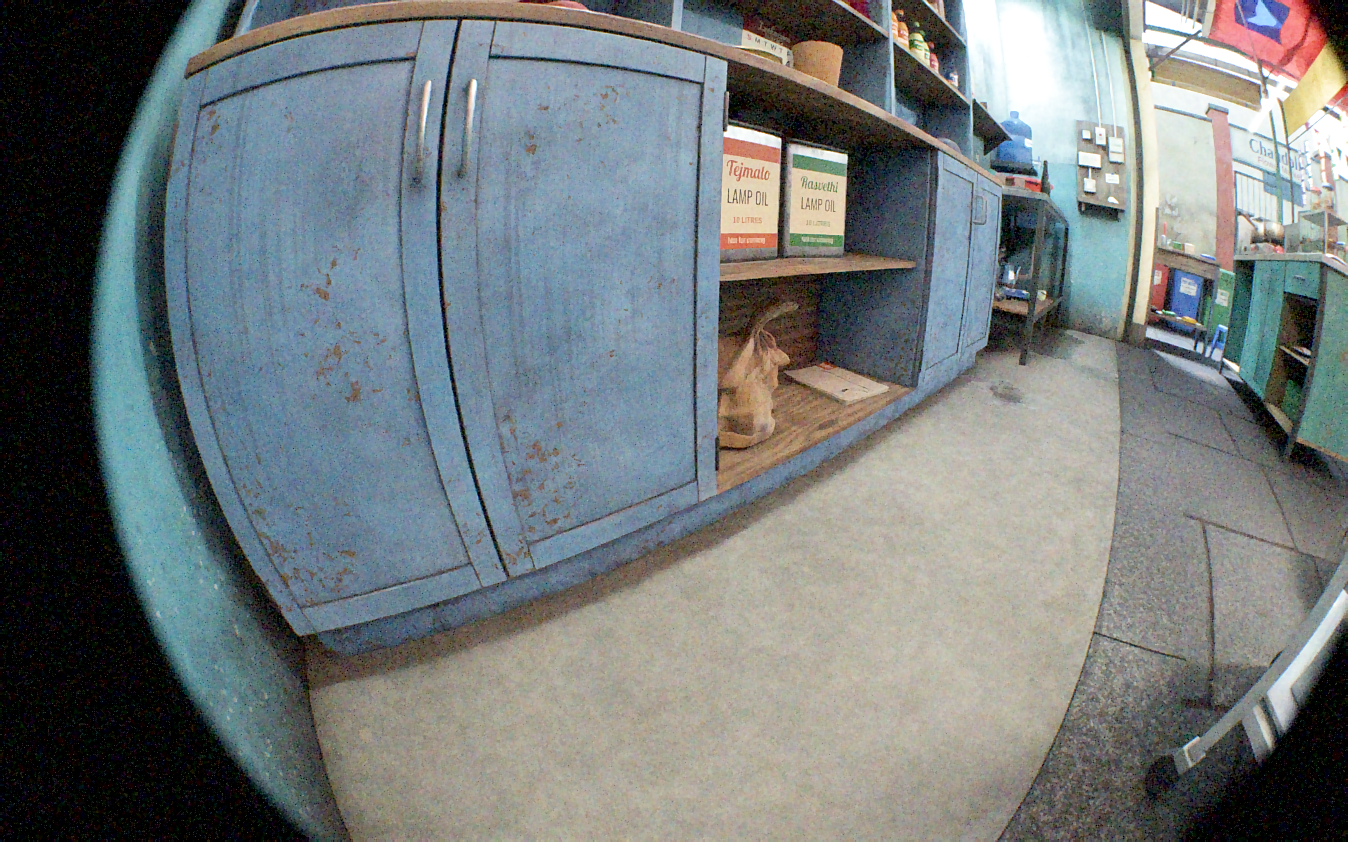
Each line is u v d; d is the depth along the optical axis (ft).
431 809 0.512
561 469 1.689
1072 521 2.384
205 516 0.492
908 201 3.681
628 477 1.946
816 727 1.266
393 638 1.226
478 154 1.174
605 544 2.070
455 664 1.285
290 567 0.792
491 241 1.298
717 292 2.049
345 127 0.791
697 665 1.584
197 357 0.487
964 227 4.167
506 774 0.841
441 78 0.969
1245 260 4.378
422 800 0.531
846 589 2.071
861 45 3.562
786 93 2.295
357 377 1.030
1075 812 0.490
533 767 0.918
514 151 1.262
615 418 1.832
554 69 1.253
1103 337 8.288
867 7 3.221
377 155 0.914
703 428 2.187
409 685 1.058
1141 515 2.234
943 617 1.803
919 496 2.891
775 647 1.704
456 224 1.179
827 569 2.230
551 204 1.420
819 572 2.208
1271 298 3.092
